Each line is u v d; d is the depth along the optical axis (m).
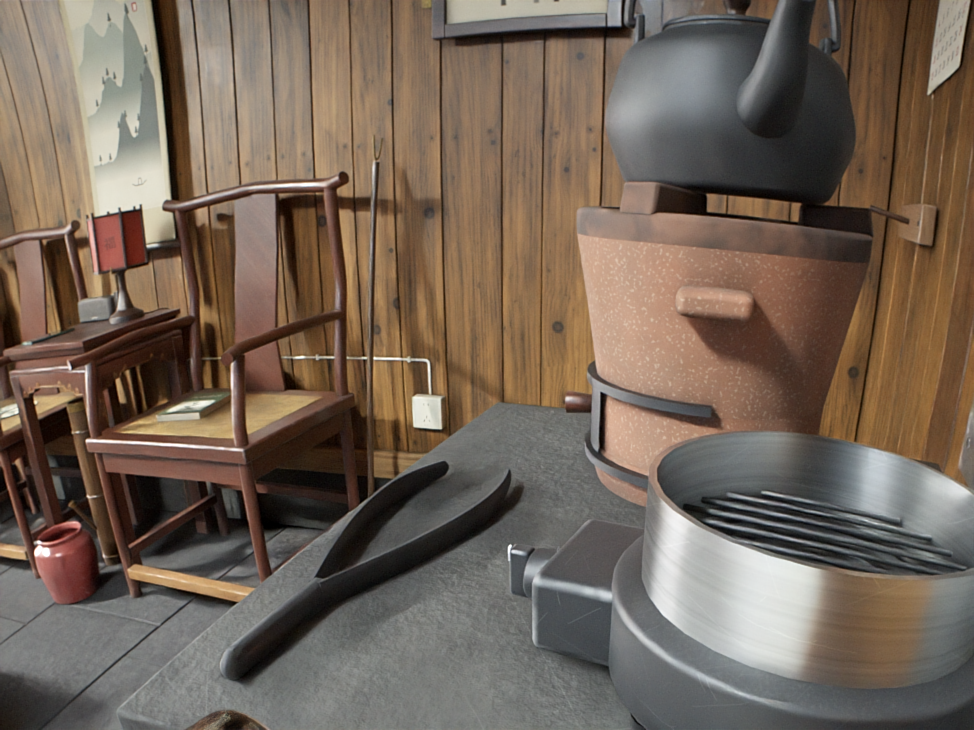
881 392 1.344
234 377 1.491
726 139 0.356
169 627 1.856
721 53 0.331
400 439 2.076
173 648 1.775
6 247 1.943
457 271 1.761
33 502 2.514
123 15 1.486
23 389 1.776
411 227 1.722
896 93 1.236
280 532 2.334
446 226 1.700
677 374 0.438
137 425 1.762
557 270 1.694
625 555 0.327
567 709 0.324
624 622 0.288
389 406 2.028
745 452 0.341
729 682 0.252
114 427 1.770
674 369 0.437
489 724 0.315
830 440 0.336
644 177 0.404
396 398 2.008
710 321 0.408
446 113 1.531
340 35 1.459
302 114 1.603
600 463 0.510
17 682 1.639
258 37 1.496
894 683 0.245
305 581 0.414
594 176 1.540
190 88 1.611
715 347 0.418
